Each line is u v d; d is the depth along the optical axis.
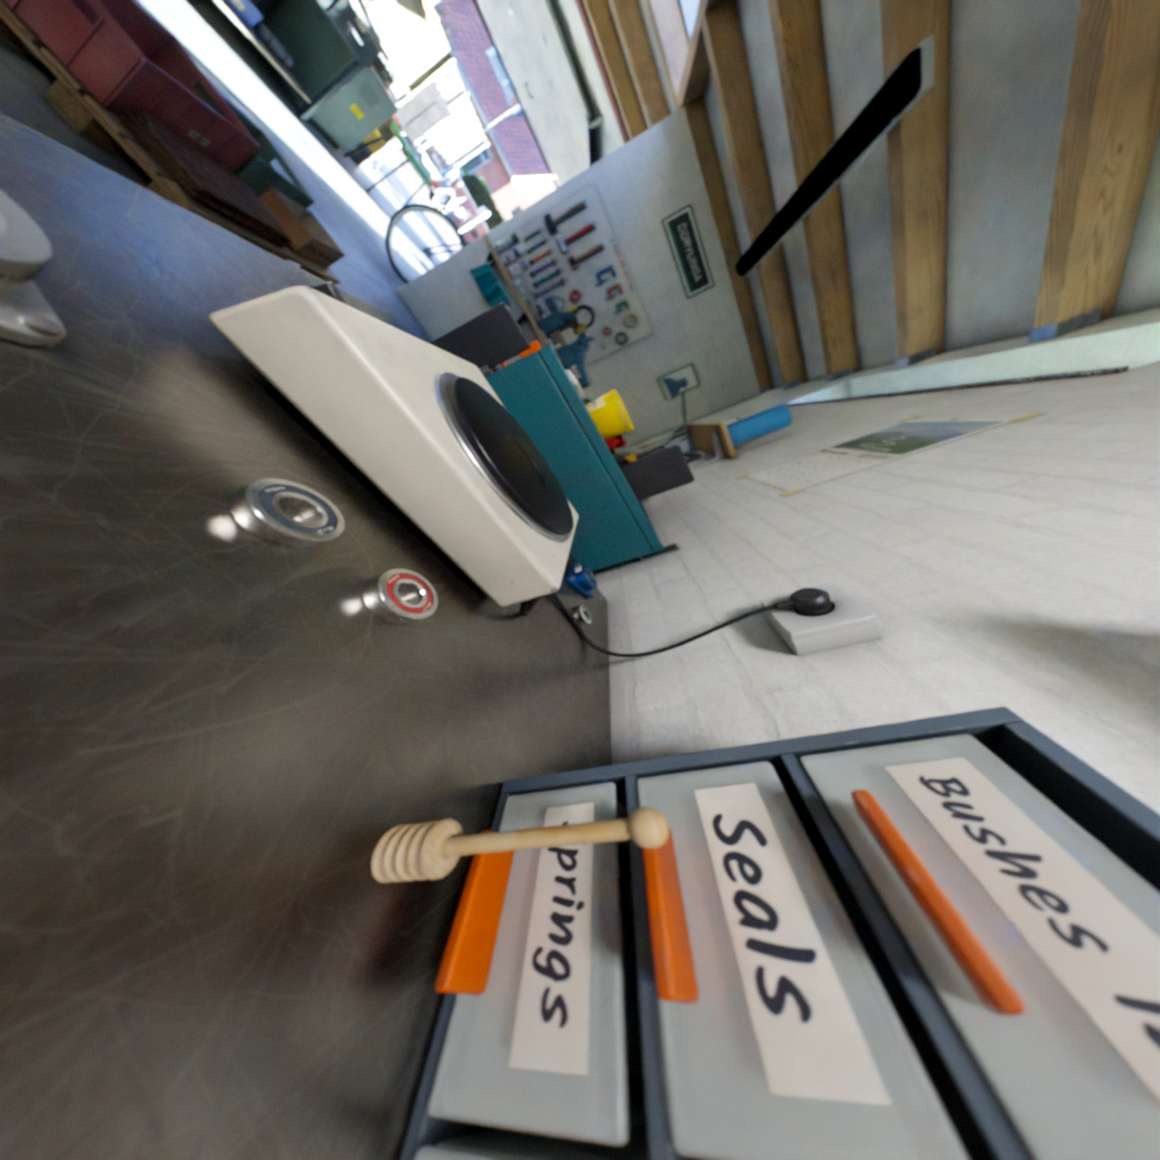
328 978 0.102
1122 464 0.446
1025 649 0.287
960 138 1.183
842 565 0.479
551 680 0.308
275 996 0.092
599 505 0.627
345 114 2.895
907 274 1.431
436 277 2.704
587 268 2.630
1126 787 0.198
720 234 2.559
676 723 0.352
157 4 1.721
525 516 0.250
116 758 0.088
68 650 0.089
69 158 0.150
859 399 1.389
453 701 0.195
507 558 0.236
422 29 3.003
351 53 2.564
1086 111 0.841
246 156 1.278
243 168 1.334
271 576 0.141
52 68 0.942
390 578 0.183
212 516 0.133
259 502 0.140
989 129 1.110
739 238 2.551
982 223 1.241
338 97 2.763
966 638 0.315
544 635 0.339
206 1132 0.075
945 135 1.206
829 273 1.848
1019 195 1.122
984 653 0.297
